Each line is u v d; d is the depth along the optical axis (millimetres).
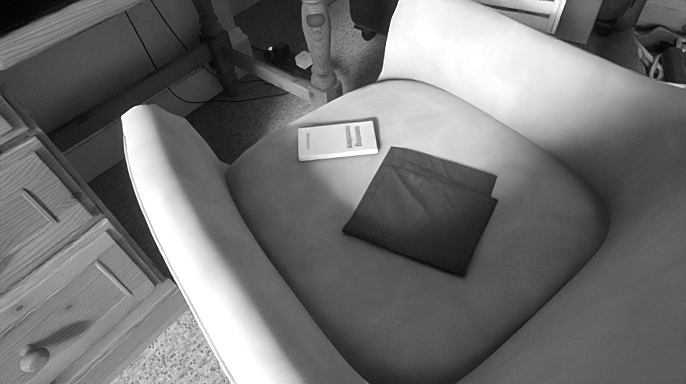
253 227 527
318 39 978
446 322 432
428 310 441
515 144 587
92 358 823
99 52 1143
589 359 204
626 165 494
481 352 414
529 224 500
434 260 467
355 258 486
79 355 805
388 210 519
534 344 334
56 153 616
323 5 936
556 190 531
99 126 1152
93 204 686
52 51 1054
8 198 573
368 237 491
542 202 520
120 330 856
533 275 459
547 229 495
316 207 537
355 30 1713
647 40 1406
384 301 451
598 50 1516
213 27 1277
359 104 665
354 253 490
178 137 509
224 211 451
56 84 1095
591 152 528
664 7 1389
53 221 637
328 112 658
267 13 1852
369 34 1622
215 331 340
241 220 502
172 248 392
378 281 465
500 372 324
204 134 1366
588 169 539
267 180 574
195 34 1349
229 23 1433
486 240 489
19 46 514
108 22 1128
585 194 526
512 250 480
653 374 155
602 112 505
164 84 1251
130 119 499
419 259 471
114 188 1239
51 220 633
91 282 744
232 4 1824
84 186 673
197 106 1455
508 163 564
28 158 572
